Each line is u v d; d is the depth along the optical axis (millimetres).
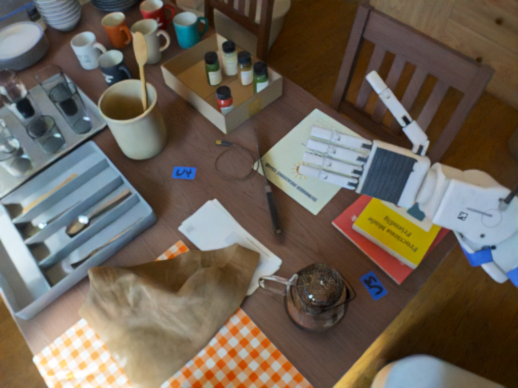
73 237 915
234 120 1071
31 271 885
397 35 1023
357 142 531
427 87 2188
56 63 1302
